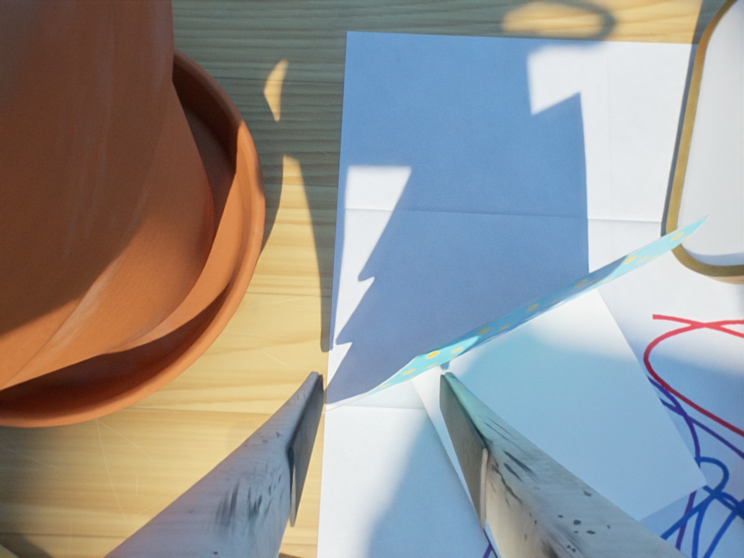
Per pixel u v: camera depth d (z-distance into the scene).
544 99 0.189
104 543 0.164
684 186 0.177
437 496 0.166
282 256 0.179
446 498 0.166
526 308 0.109
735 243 0.154
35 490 0.166
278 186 0.183
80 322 0.096
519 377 0.167
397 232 0.180
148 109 0.070
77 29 0.052
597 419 0.165
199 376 0.172
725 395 0.172
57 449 0.169
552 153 0.185
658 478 0.162
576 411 0.165
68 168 0.056
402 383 0.172
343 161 0.184
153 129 0.072
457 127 0.187
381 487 0.167
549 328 0.170
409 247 0.179
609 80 0.190
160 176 0.100
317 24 0.193
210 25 0.193
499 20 0.194
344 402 0.171
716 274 0.156
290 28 0.193
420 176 0.184
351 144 0.186
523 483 0.079
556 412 0.165
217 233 0.175
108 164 0.063
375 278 0.178
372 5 0.195
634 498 0.161
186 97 0.179
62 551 0.164
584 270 0.178
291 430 0.104
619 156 0.185
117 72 0.060
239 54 0.191
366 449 0.168
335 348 0.174
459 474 0.162
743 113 0.164
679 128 0.187
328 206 0.182
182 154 0.117
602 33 0.193
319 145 0.186
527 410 0.165
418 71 0.190
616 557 0.059
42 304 0.063
